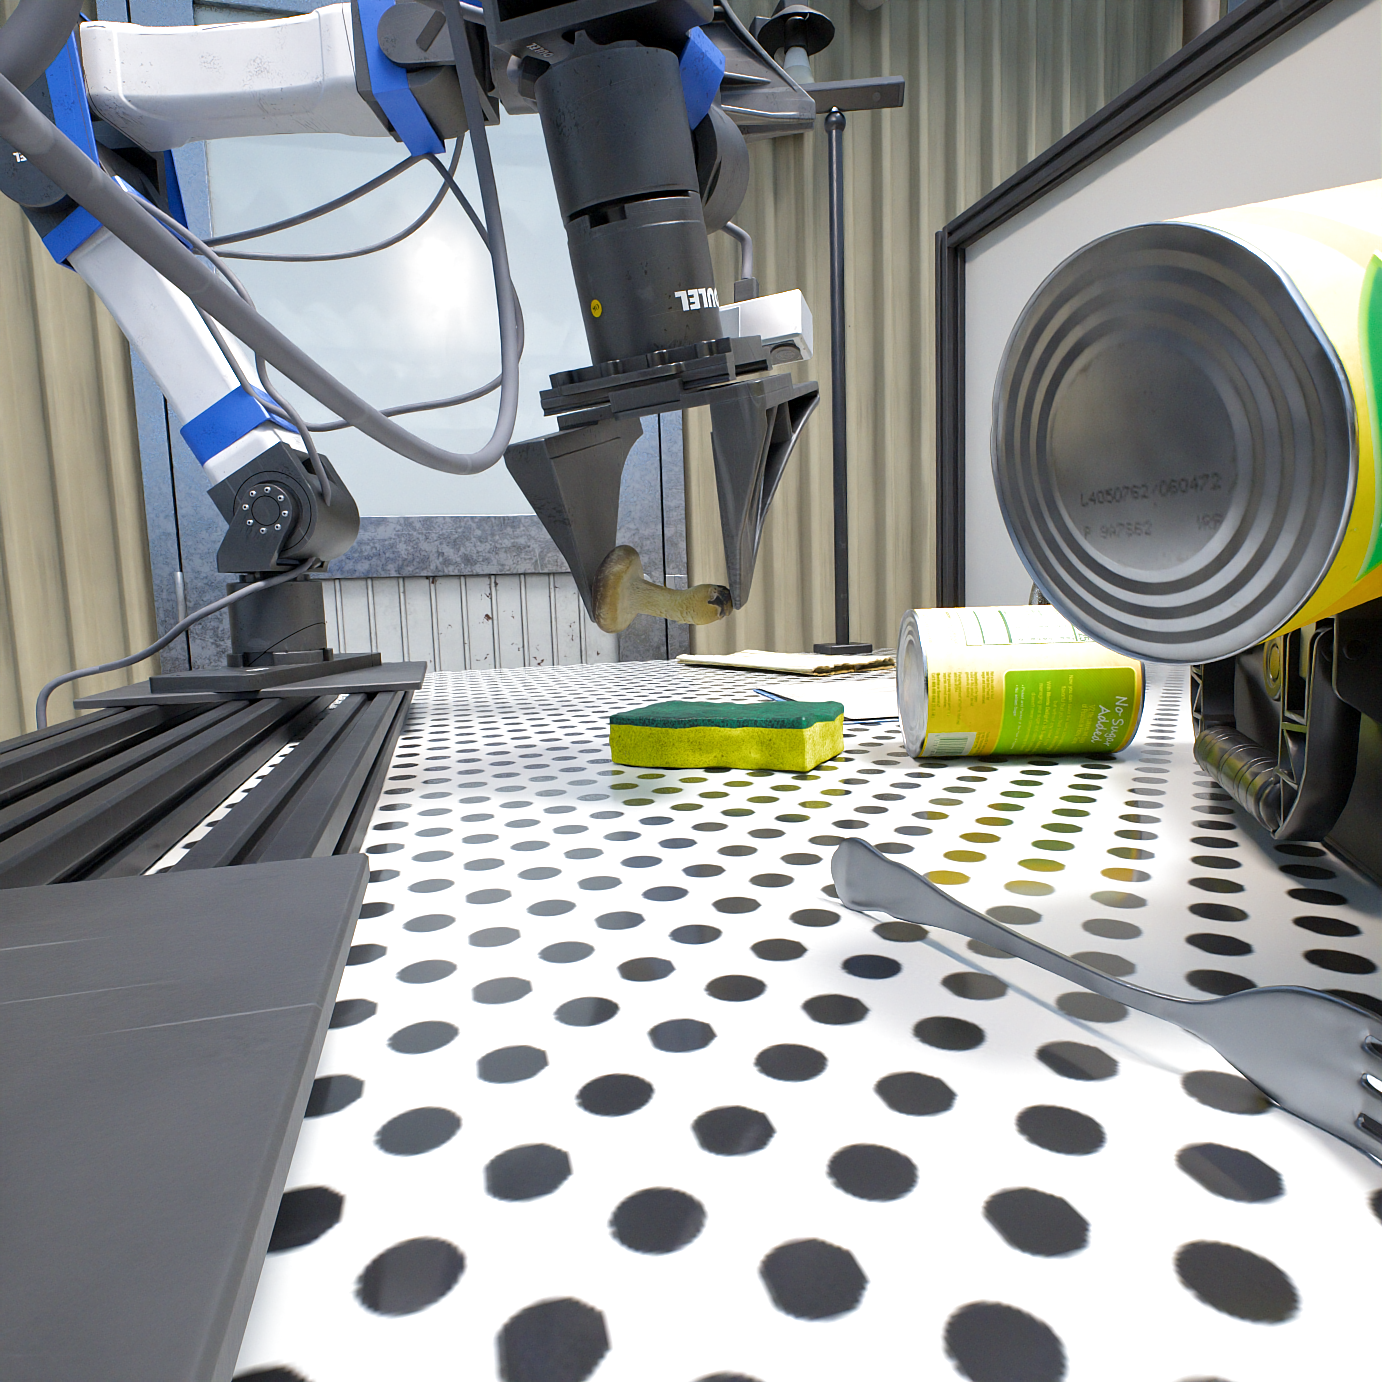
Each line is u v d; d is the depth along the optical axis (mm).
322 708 725
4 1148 87
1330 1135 140
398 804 389
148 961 132
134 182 621
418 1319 110
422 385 1476
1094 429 164
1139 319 149
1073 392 166
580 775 439
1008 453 188
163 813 332
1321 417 127
